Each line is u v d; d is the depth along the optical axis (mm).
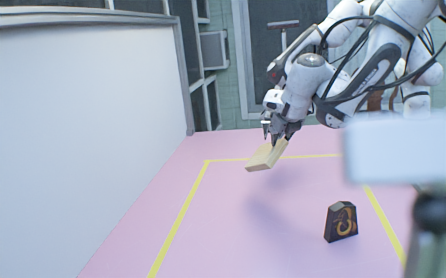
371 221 1011
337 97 804
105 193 1087
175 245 1000
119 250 1002
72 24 947
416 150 134
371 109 2821
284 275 831
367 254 868
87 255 958
